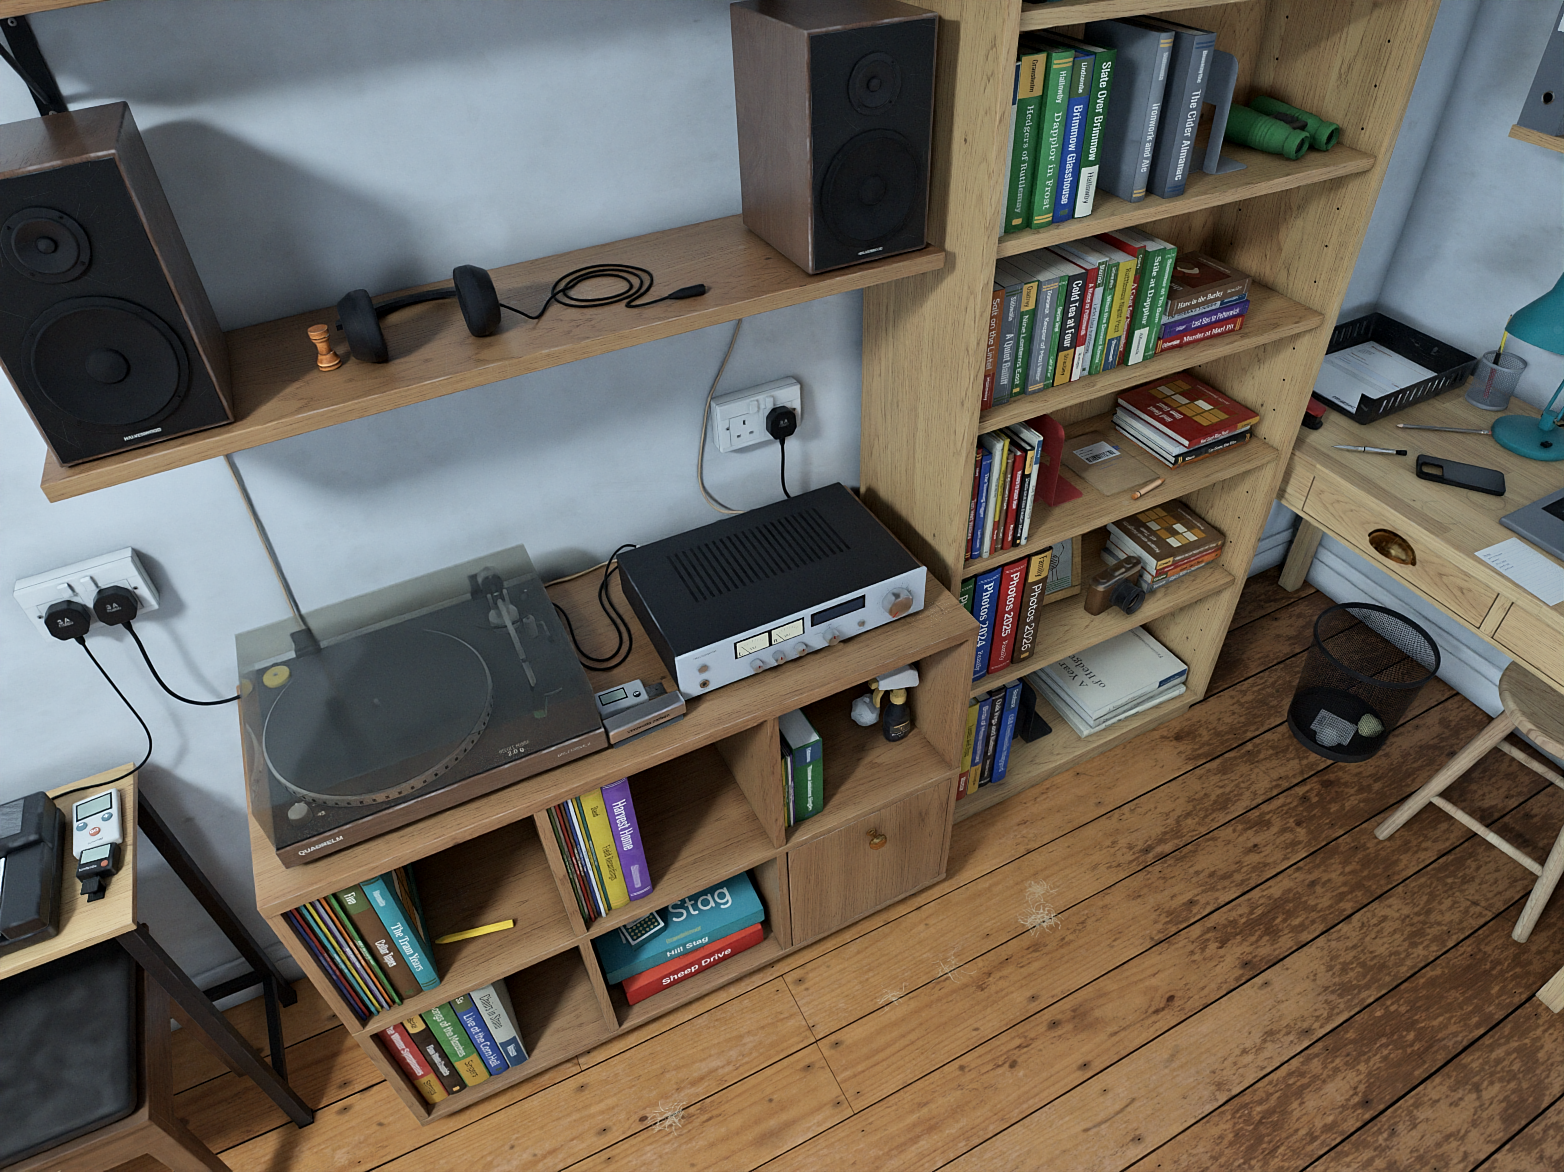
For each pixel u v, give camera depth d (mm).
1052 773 2196
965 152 1192
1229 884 1980
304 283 1184
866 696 1787
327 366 1065
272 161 1092
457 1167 1627
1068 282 1379
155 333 899
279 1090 1589
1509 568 1581
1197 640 2211
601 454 1526
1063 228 1276
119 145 826
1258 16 1549
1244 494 1946
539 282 1225
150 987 1441
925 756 1730
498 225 1251
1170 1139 1619
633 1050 1774
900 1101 1688
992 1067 1726
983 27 1087
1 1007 1351
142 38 970
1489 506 1711
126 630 1335
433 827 1236
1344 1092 1657
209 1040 1649
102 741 1416
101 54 962
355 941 1299
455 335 1122
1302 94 1549
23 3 739
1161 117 1304
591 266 1249
